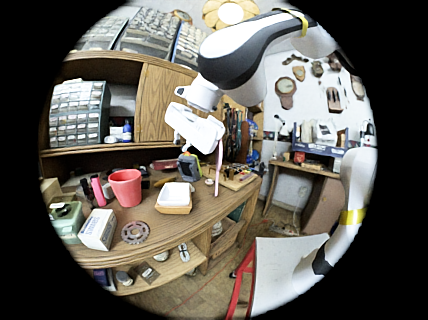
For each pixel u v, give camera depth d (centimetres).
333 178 40.1
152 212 22.9
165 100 41.4
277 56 83.6
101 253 6.4
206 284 30.0
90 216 10.3
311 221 49.8
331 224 32.5
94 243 6.4
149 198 29.1
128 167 54.5
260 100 18.3
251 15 29.2
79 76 16.9
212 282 31.5
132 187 22.2
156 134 41.7
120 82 40.2
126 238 12.4
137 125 35.3
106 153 43.7
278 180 111.1
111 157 46.2
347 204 6.0
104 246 7.5
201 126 24.4
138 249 11.3
